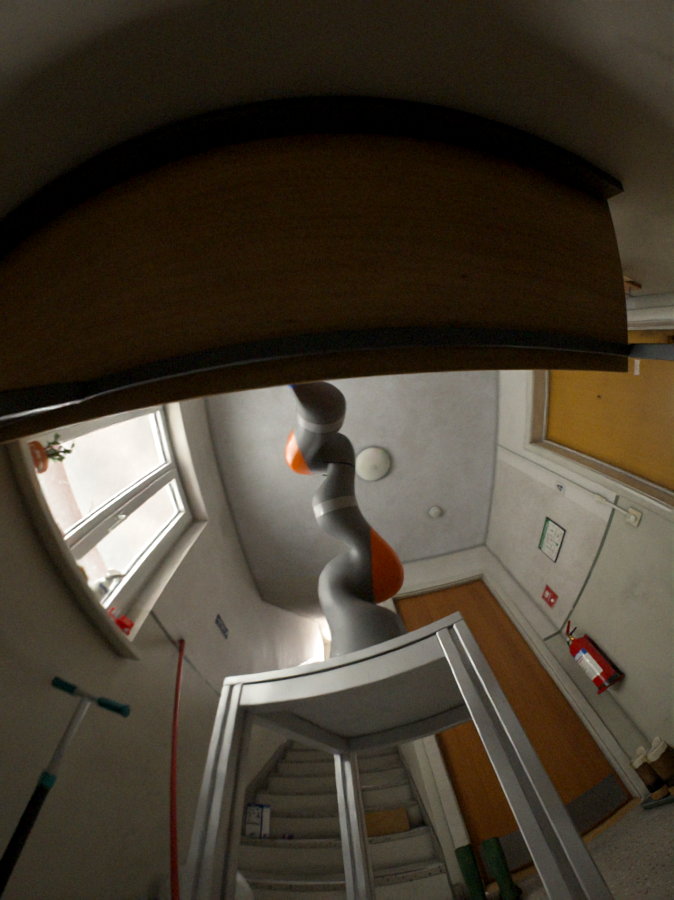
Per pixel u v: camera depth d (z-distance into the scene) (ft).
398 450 6.930
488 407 6.908
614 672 2.323
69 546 2.008
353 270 0.842
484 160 0.726
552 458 4.928
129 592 2.788
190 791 1.453
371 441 6.787
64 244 0.601
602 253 0.880
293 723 0.986
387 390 6.497
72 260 0.638
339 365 0.927
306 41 0.244
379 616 1.570
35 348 0.703
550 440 5.537
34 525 1.380
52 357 0.738
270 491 6.842
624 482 3.125
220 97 0.395
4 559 0.964
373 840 1.324
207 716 2.883
